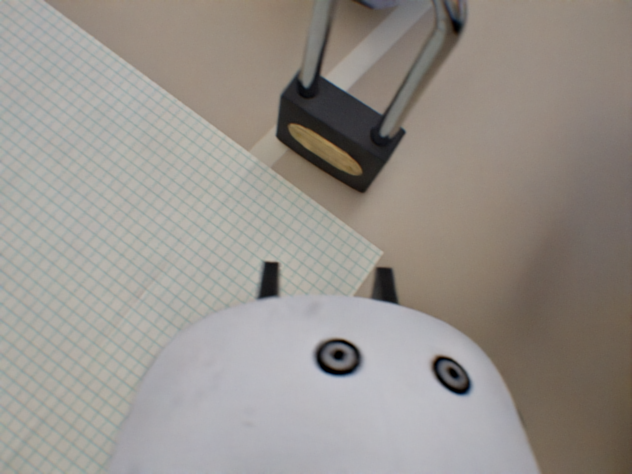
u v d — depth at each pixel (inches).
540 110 9.95
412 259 8.82
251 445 2.44
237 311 3.41
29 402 7.39
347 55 9.58
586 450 8.47
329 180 8.94
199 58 9.13
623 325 9.12
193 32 9.24
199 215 8.43
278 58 9.36
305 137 8.02
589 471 8.39
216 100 8.99
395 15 9.96
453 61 9.91
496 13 10.35
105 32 8.98
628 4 10.97
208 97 8.98
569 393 8.66
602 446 8.53
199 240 8.33
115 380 7.64
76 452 7.33
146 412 2.94
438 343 3.22
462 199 9.23
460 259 8.95
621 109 10.25
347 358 2.87
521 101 9.93
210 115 8.90
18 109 8.40
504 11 10.40
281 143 8.96
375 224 8.87
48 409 7.41
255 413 2.60
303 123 7.68
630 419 8.71
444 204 9.16
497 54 10.11
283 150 8.94
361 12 9.87
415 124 9.46
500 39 10.21
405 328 3.23
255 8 9.55
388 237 8.85
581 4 10.76
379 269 4.61
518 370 8.63
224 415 2.63
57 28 8.84
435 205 9.13
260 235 8.50
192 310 8.05
